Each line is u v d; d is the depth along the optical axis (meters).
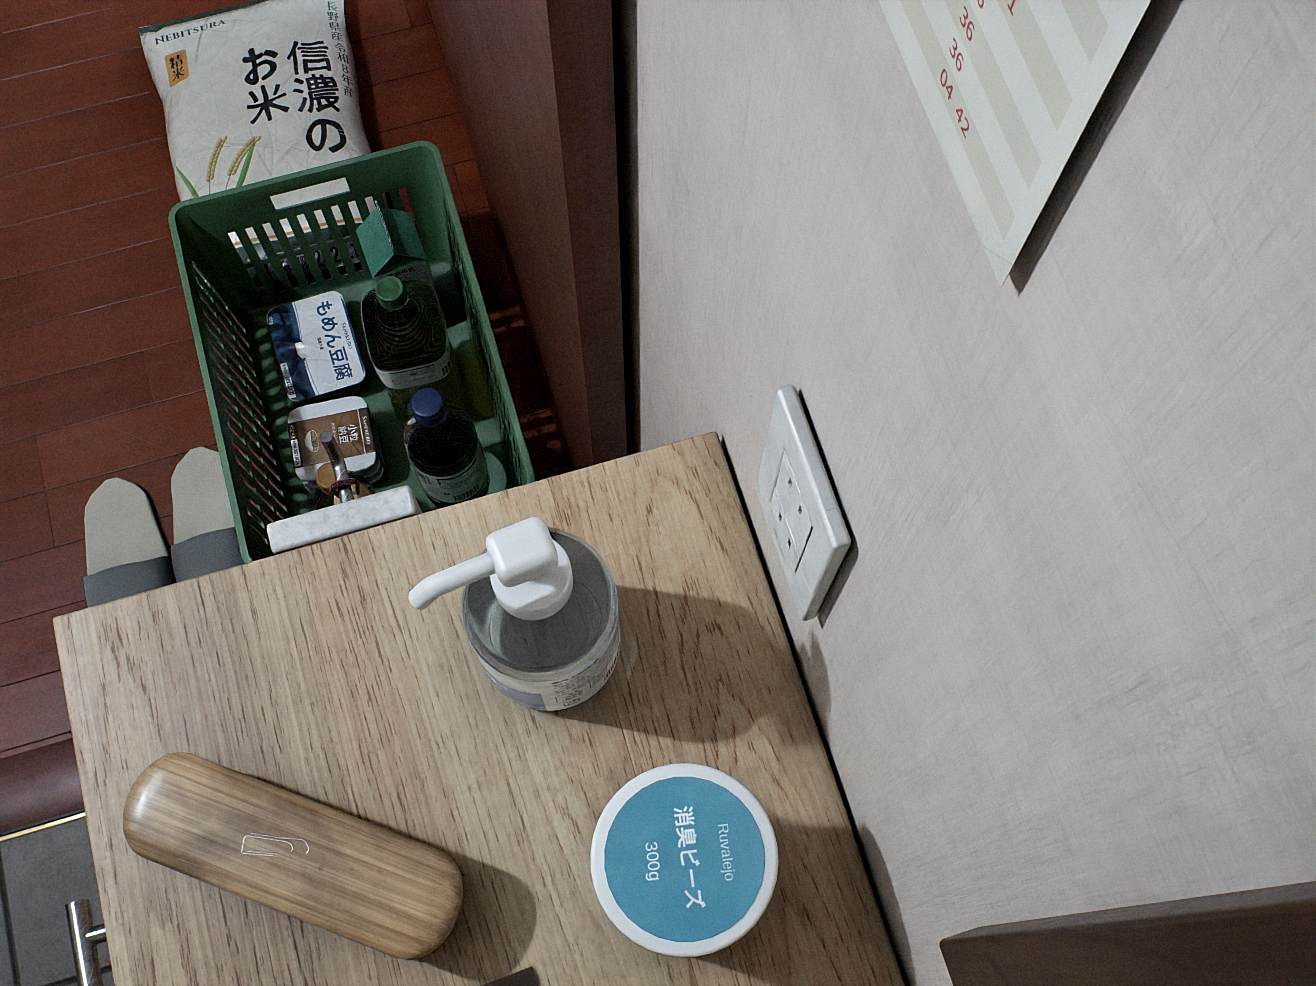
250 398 1.713
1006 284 0.323
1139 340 0.267
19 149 1.919
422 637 0.735
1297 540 0.232
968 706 0.451
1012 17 0.271
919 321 0.391
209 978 0.680
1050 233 0.292
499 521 0.756
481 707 0.724
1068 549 0.331
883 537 0.497
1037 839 0.419
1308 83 0.196
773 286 0.555
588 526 0.756
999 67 0.283
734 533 0.755
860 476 0.504
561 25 0.683
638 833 0.611
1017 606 0.378
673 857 0.608
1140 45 0.237
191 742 0.717
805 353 0.534
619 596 0.743
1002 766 0.433
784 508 0.610
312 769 0.713
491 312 1.846
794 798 0.710
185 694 0.724
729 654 0.734
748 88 0.506
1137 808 0.334
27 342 1.826
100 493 1.744
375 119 1.939
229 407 1.590
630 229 0.911
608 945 0.686
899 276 0.397
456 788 0.710
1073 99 0.256
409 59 1.972
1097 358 0.287
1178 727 0.299
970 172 0.313
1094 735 0.348
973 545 0.400
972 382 0.363
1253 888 0.285
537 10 0.709
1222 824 0.291
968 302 0.350
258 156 1.818
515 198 1.295
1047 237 0.294
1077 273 0.285
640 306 0.970
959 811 0.500
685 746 0.718
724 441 0.779
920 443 0.422
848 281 0.449
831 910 0.693
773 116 0.483
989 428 0.360
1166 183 0.241
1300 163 0.203
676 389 0.910
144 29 1.945
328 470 1.539
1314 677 0.239
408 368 1.586
